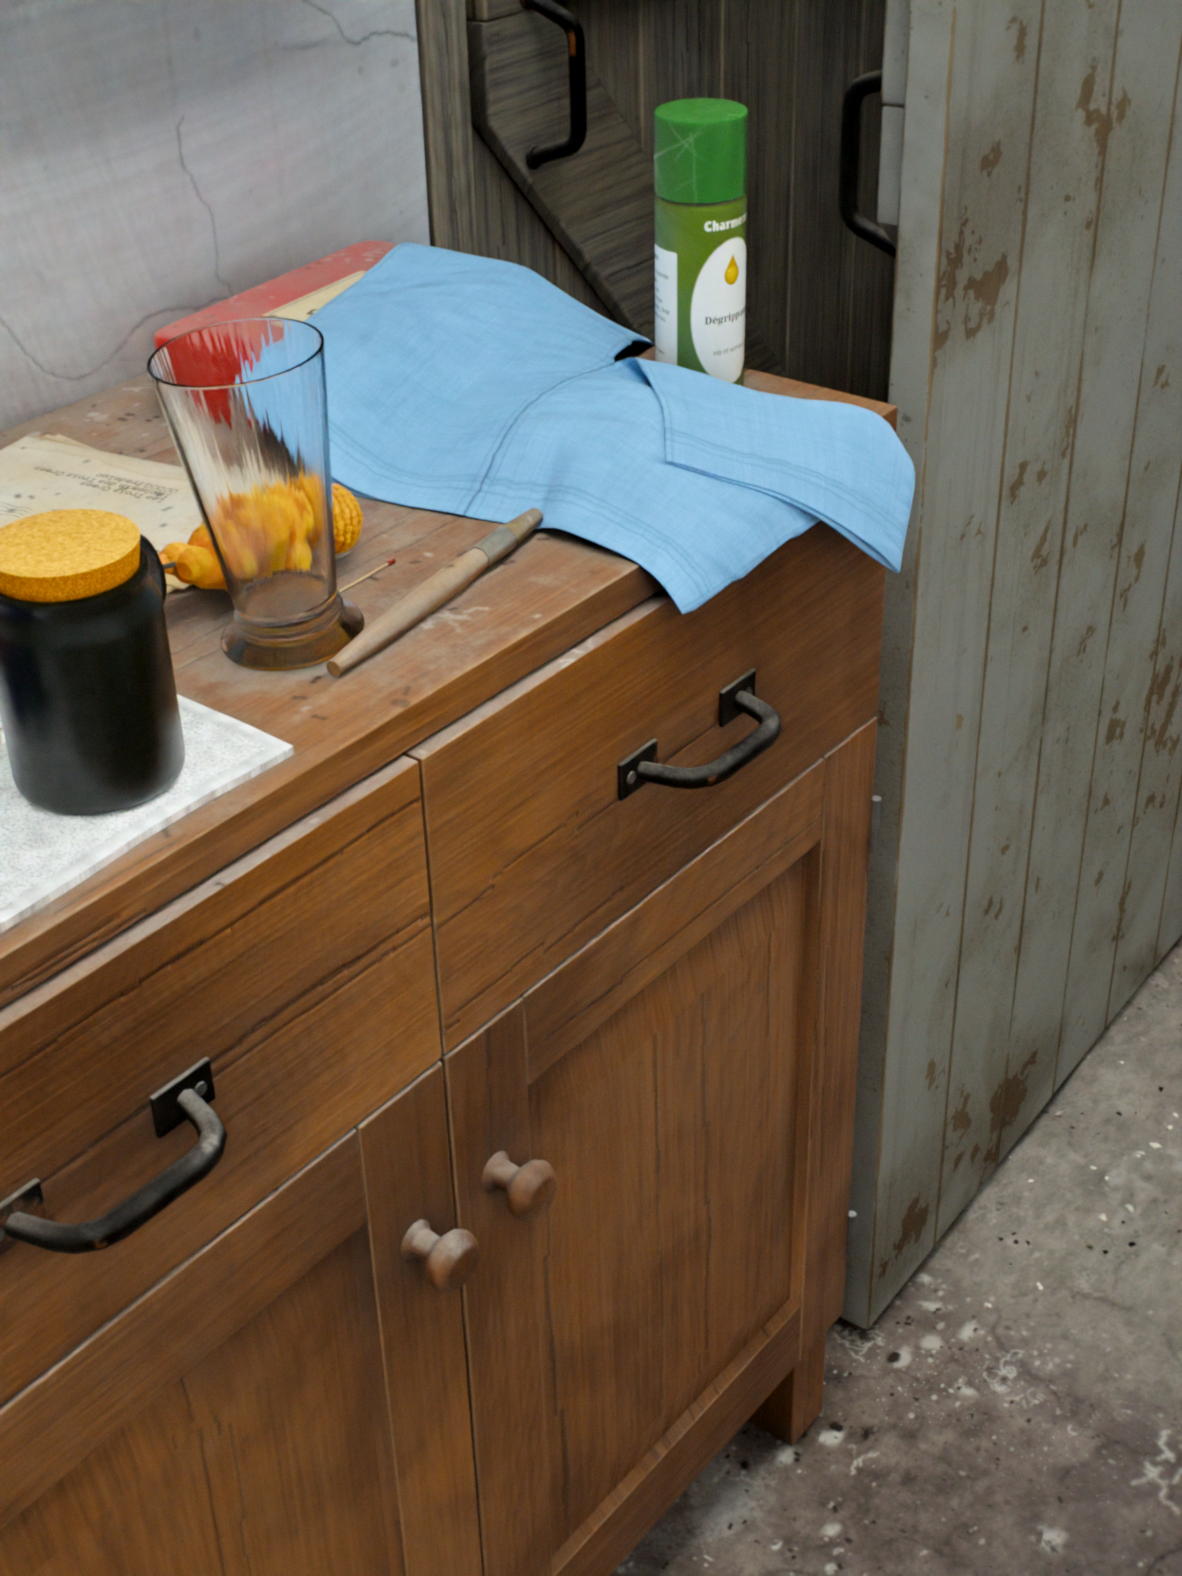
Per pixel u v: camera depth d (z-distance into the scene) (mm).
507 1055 1062
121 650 806
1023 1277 1762
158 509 1088
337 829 895
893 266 2007
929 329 1244
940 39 1158
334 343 1145
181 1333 918
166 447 1169
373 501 1101
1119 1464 1596
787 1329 1480
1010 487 1410
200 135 1245
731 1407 1443
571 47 1426
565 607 994
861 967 1384
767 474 1105
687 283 1150
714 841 1172
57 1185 824
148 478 1122
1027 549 1469
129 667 812
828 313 1936
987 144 1227
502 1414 1179
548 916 1053
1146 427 1594
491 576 1024
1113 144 1379
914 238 1223
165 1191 814
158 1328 904
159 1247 888
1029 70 1243
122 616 805
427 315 1188
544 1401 1231
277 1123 926
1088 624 1619
